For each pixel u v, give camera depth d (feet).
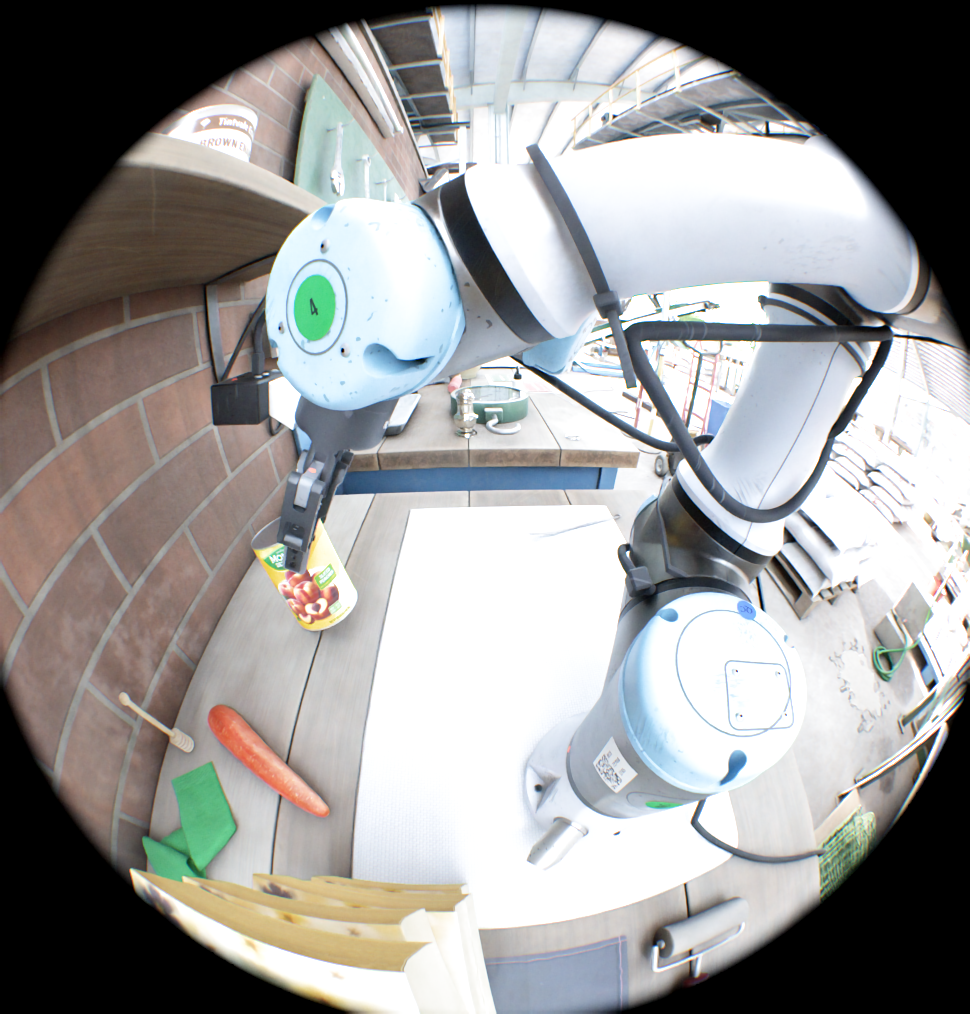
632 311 18.141
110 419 0.490
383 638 1.109
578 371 19.807
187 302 0.713
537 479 2.266
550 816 0.522
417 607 1.233
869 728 1.422
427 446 2.023
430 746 0.785
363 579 1.358
